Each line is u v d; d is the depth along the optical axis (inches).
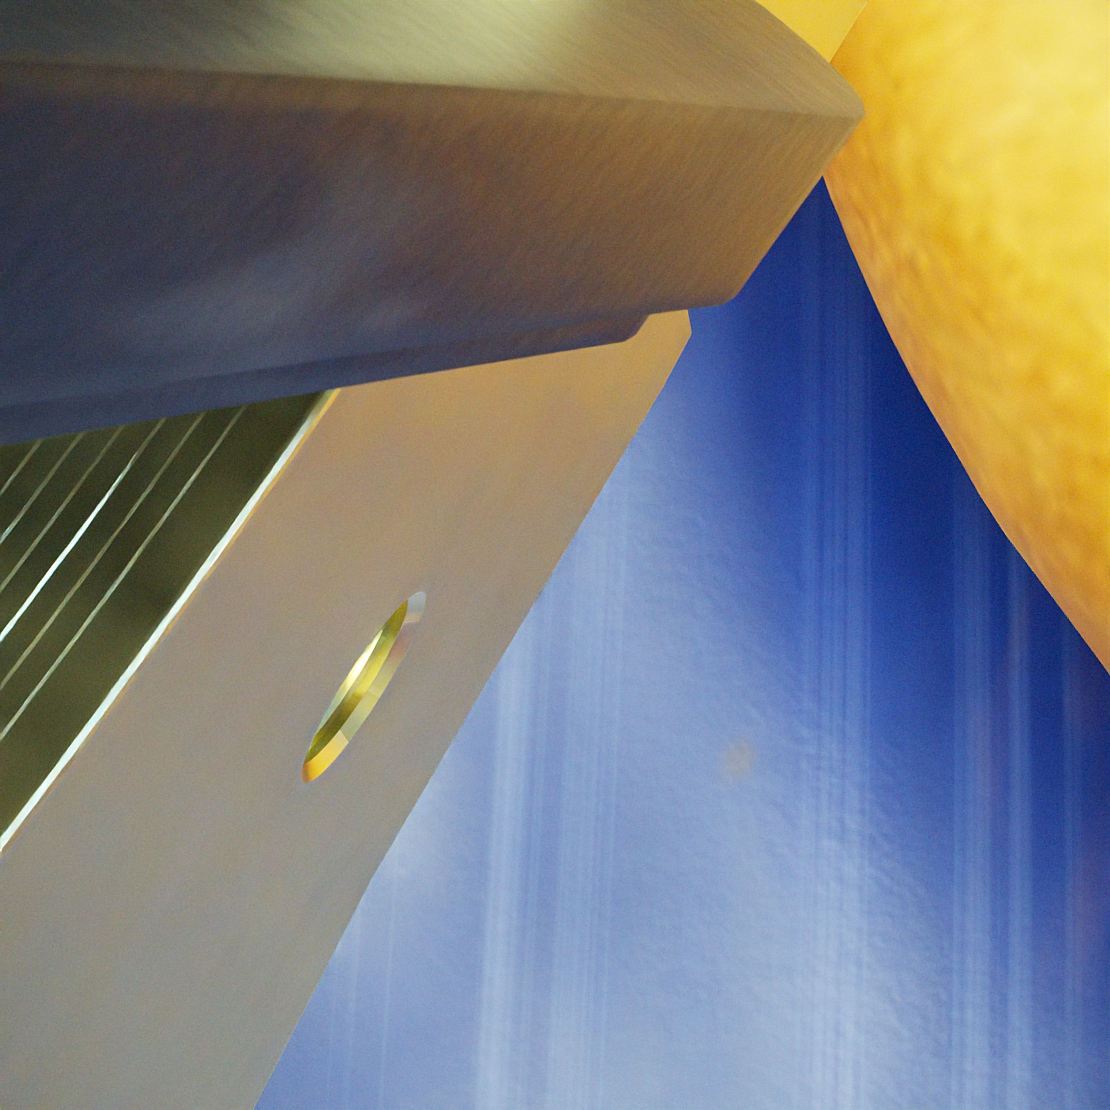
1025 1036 7.40
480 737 7.65
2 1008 2.36
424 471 2.79
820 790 7.65
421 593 3.21
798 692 7.75
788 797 7.63
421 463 2.75
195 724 2.45
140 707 2.22
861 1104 7.31
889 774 7.67
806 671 7.78
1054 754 7.72
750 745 7.69
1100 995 7.46
